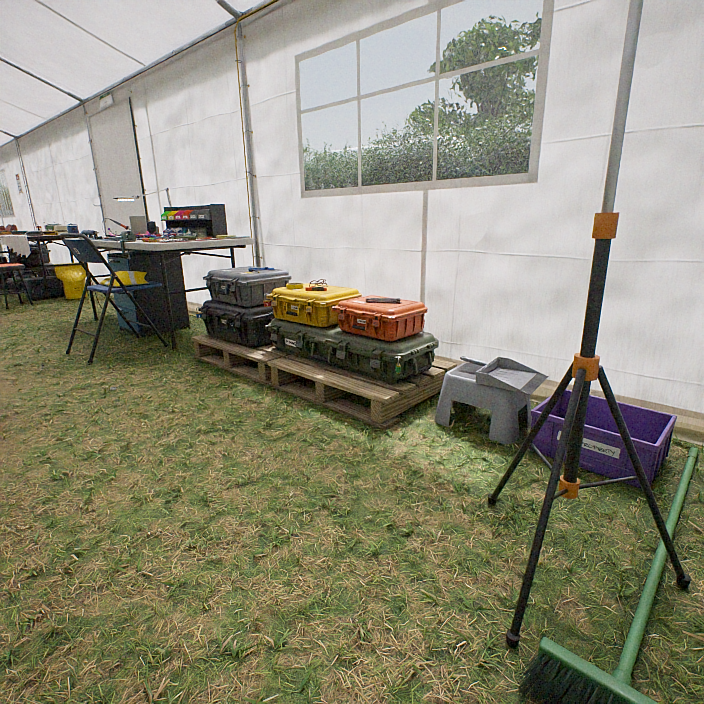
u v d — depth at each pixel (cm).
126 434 188.0
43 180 642.6
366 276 268.4
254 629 97.4
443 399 189.0
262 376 240.7
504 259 208.5
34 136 626.6
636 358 180.6
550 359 204.3
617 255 177.0
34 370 272.6
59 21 350.5
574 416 94.2
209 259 384.6
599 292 90.9
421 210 232.9
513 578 109.5
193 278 411.0
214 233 337.1
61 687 86.0
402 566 114.0
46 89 490.3
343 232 273.1
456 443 172.2
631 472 143.9
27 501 144.0
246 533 127.2
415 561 115.3
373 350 194.9
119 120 440.8
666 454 160.6
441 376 219.2
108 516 135.8
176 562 116.9
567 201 184.8
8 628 98.9
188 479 154.3
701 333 164.4
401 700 81.5
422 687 84.7
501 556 115.7
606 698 78.5
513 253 205.0
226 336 272.0
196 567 115.1
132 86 407.8
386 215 248.4
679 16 149.0
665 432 144.9
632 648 86.7
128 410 208.4
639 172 166.0
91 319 413.2
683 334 168.2
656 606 100.9
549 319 200.6
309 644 93.7
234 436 182.3
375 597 104.9
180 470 160.0
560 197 186.3
